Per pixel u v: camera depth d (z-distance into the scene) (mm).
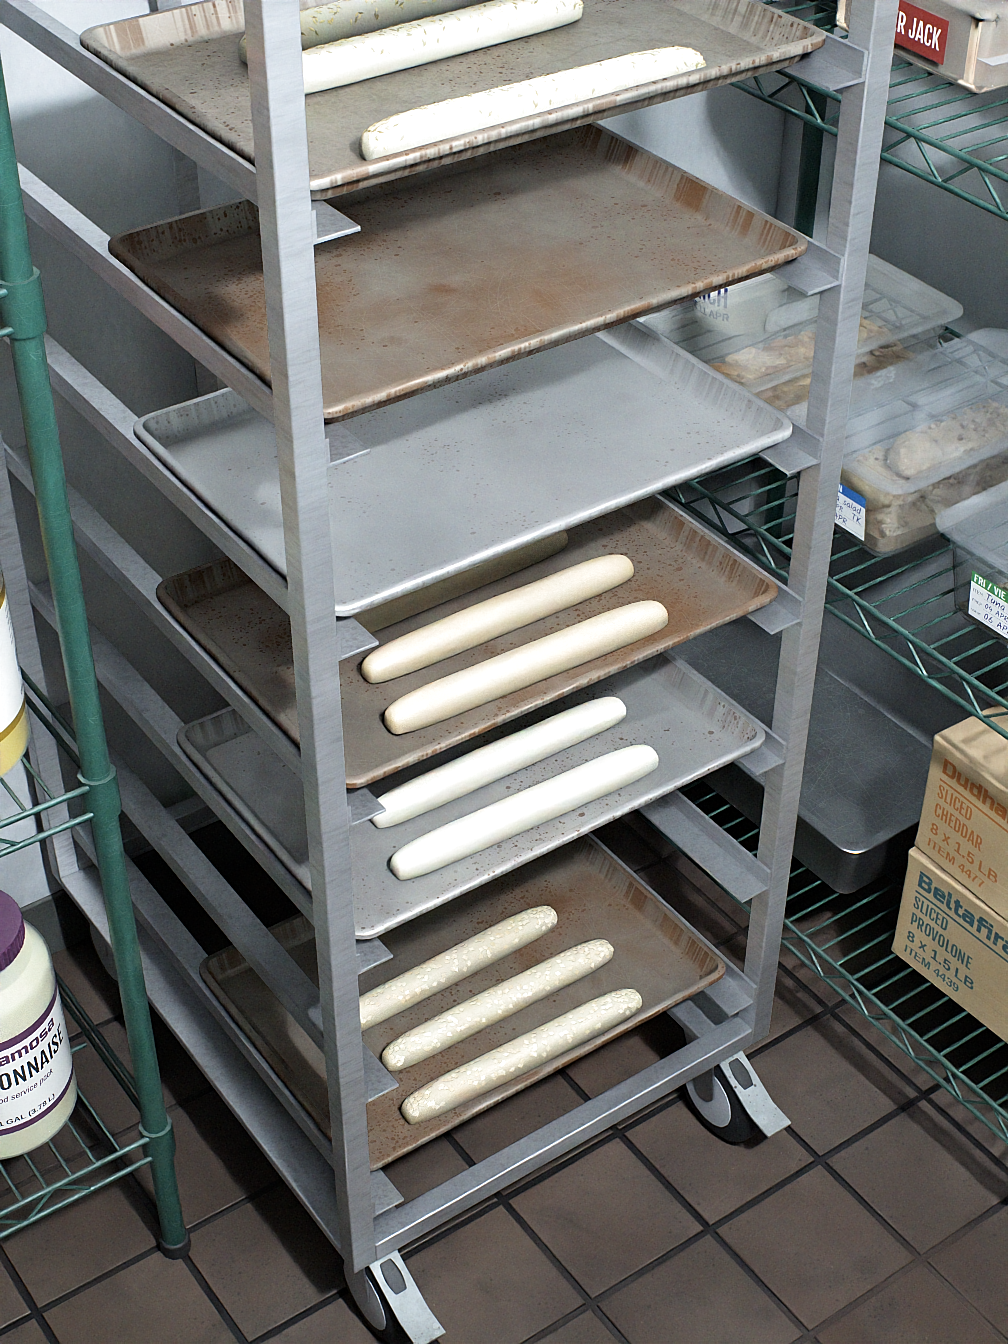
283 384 1290
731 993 2071
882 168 2305
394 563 1532
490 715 1647
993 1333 2001
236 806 1771
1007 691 2454
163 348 2055
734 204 1605
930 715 2399
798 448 1668
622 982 2080
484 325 1489
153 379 2068
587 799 1798
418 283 1541
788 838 1932
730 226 1609
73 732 1711
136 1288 2037
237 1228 2096
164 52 1480
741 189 2430
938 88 1658
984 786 1920
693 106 2313
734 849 1985
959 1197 2128
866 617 2446
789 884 2504
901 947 2120
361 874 1735
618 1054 2285
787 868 1960
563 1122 1993
